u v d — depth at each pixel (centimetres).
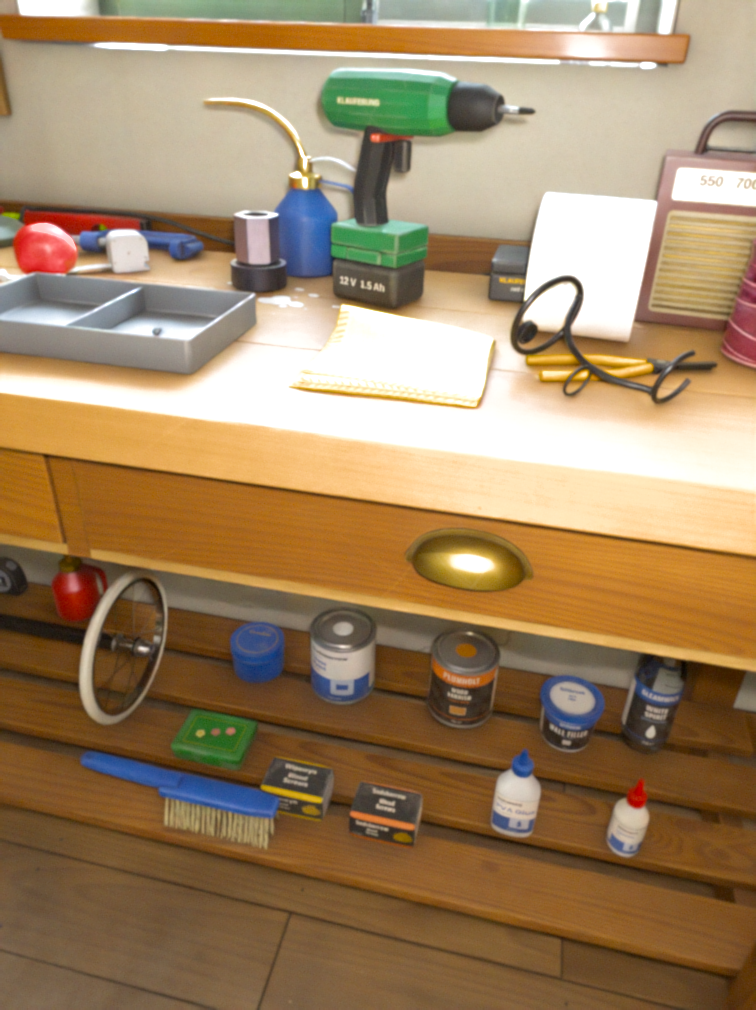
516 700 124.0
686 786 110.1
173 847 120.6
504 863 98.4
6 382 58.4
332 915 111.9
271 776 104.1
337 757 112.5
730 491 47.8
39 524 68.9
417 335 65.5
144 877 116.1
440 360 62.6
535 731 118.3
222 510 63.4
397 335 65.8
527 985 104.3
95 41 104.4
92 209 111.9
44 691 122.1
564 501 50.8
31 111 113.3
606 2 98.9
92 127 112.4
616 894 95.2
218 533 64.7
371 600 65.1
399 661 131.1
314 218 86.7
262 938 108.6
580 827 103.5
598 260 65.3
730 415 57.7
